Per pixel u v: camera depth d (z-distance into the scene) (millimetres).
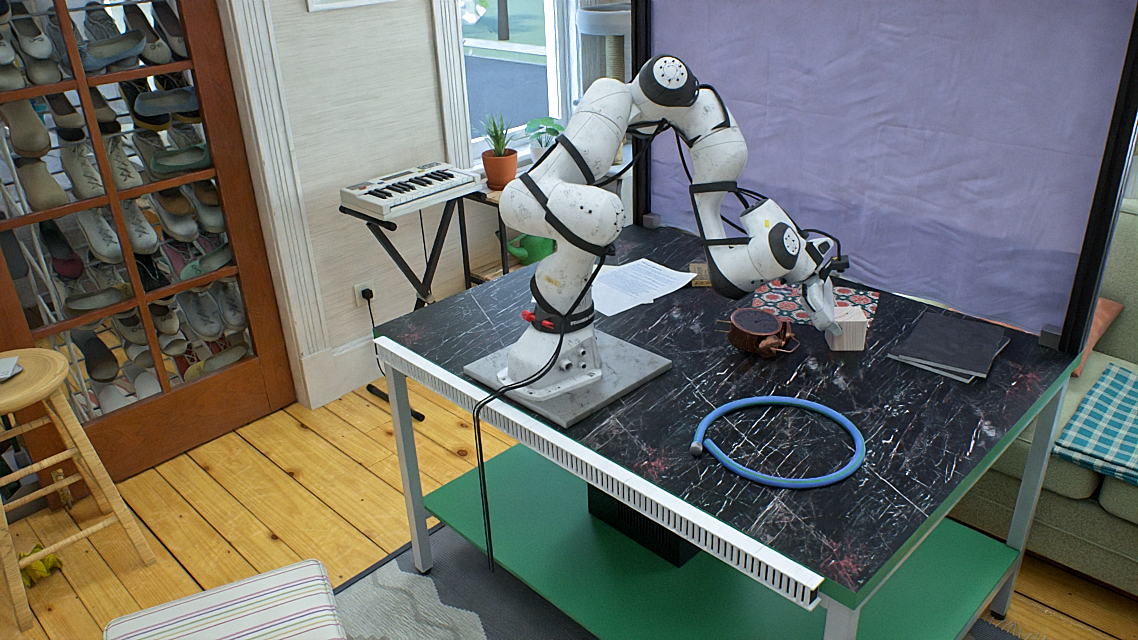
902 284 2029
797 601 1227
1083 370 2263
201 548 2444
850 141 2004
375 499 2620
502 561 2021
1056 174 1695
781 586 1242
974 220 1845
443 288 3427
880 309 1970
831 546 1266
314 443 2910
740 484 1410
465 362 1825
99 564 2396
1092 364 2291
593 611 1866
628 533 2072
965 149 1818
